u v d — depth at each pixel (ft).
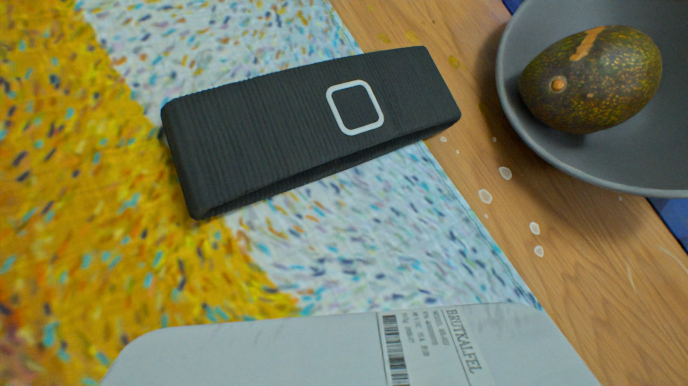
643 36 0.999
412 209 0.887
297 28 0.990
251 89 0.751
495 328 0.269
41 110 0.694
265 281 0.708
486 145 1.066
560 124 1.036
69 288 0.601
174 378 0.252
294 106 0.767
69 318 0.585
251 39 0.924
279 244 0.746
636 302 1.021
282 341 0.274
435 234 0.881
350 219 0.821
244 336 0.282
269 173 0.695
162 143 0.746
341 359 0.255
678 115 1.153
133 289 0.631
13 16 0.746
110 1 0.831
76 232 0.636
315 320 0.291
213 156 0.678
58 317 0.580
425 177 0.938
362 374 0.242
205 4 0.917
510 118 1.025
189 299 0.653
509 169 1.059
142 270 0.646
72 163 0.676
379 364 0.248
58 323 0.577
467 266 0.876
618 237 1.100
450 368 0.240
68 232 0.632
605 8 1.251
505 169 1.053
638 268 1.076
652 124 1.176
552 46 1.033
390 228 0.846
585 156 1.107
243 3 0.960
